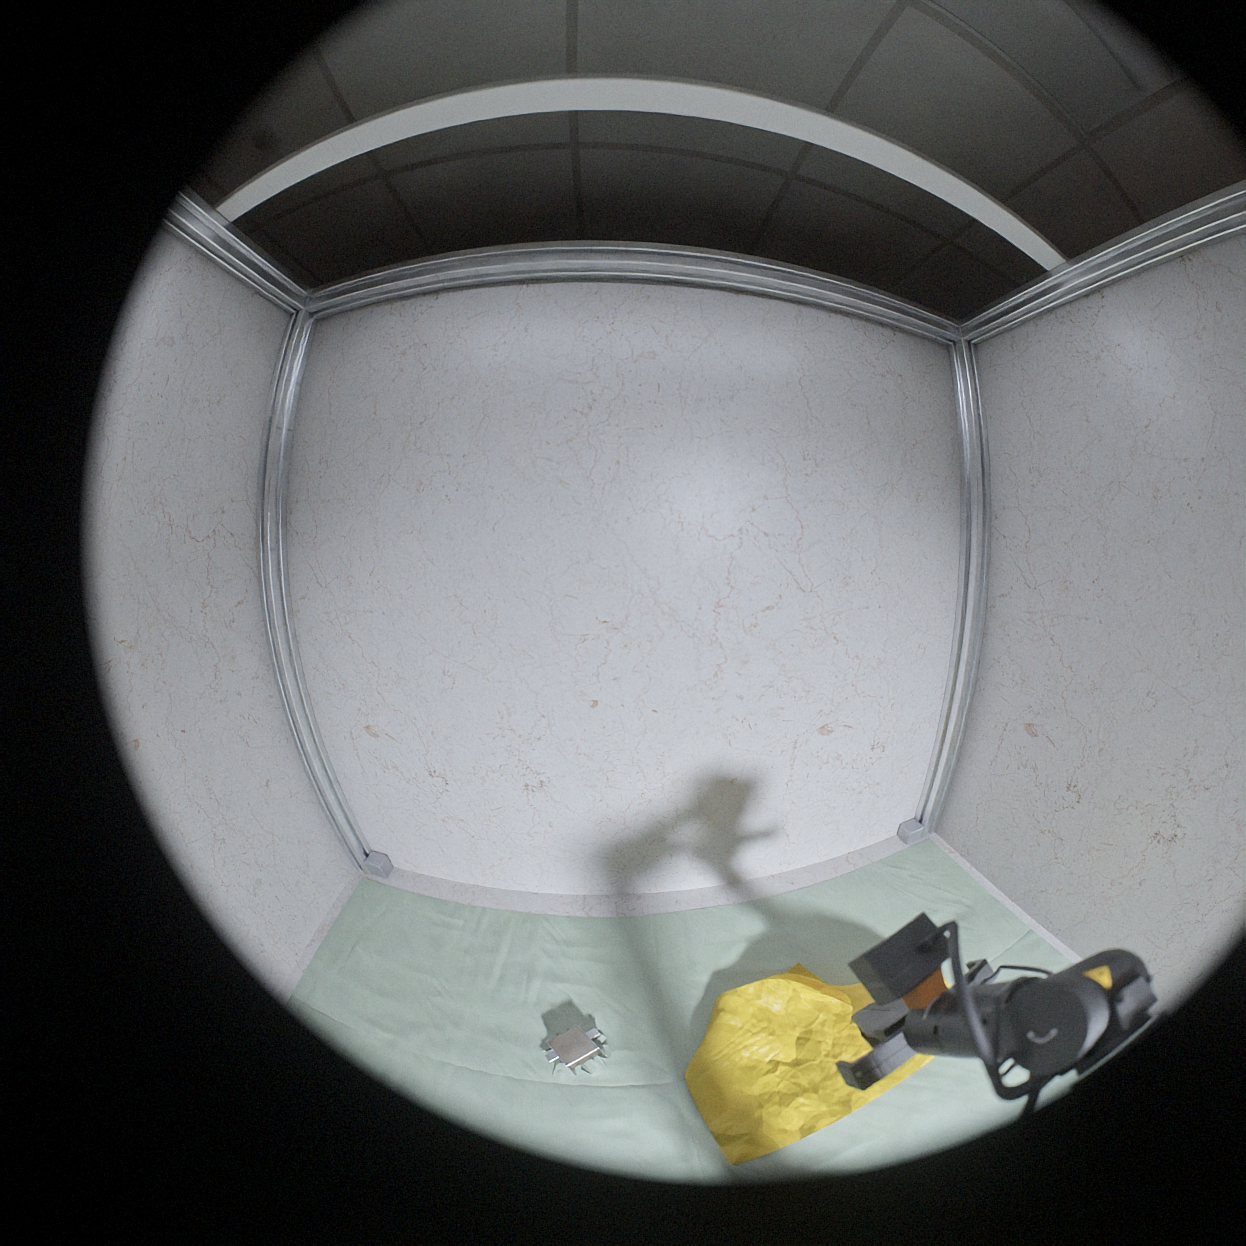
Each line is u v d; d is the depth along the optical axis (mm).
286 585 286
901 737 543
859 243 993
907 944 136
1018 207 620
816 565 488
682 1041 167
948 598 553
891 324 506
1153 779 191
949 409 546
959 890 378
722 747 464
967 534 542
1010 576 484
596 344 408
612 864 426
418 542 360
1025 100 268
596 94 153
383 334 325
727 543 457
